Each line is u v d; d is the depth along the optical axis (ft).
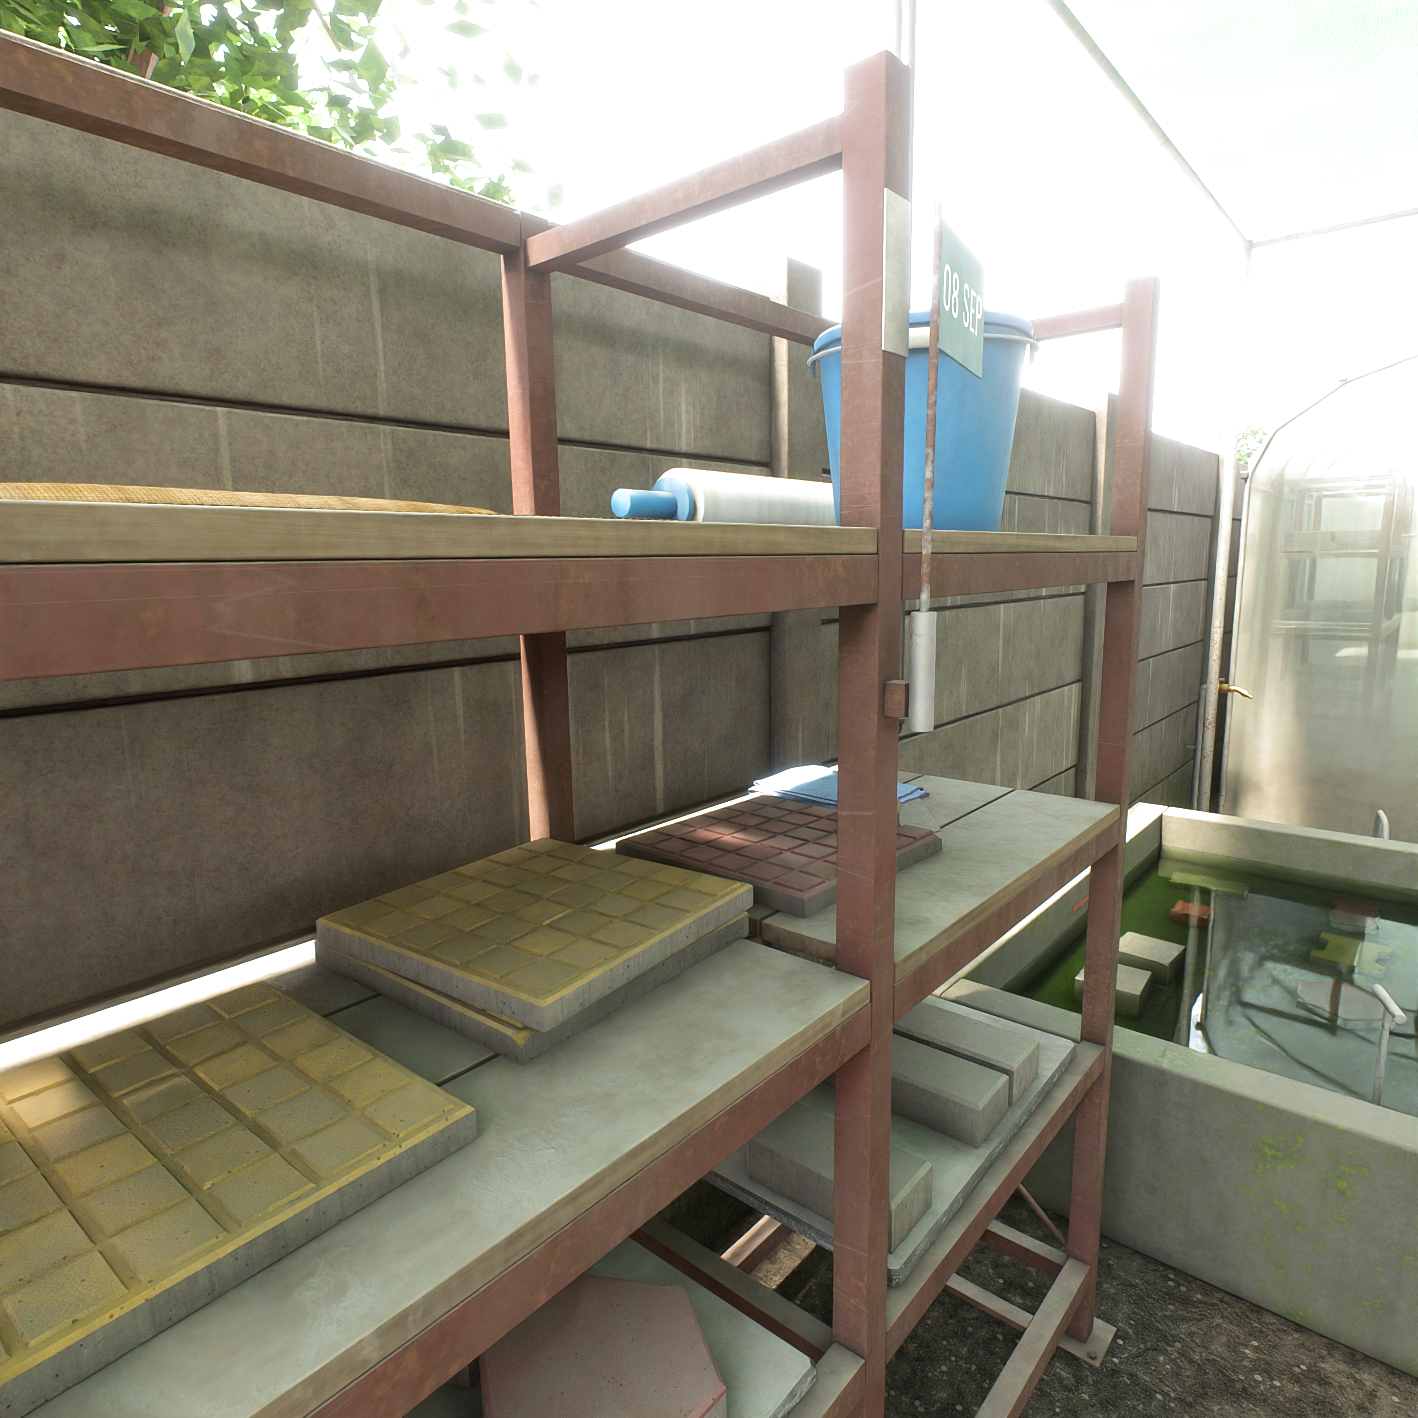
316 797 3.457
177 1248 1.508
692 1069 2.175
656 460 4.649
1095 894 4.568
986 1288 5.367
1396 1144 4.626
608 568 1.675
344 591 1.290
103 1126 1.845
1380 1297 4.763
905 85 2.291
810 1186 3.394
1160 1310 5.182
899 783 4.749
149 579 1.099
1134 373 4.116
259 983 2.492
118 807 2.945
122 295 2.803
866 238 2.317
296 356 3.225
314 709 3.417
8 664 1.001
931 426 2.357
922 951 2.864
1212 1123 5.210
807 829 3.806
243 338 3.084
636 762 4.785
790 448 5.341
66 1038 2.372
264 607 1.207
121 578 1.076
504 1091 2.098
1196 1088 5.242
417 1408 2.636
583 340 4.216
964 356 2.550
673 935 2.617
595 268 3.458
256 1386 1.347
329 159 2.653
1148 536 11.611
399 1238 1.642
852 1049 2.576
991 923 3.284
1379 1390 4.652
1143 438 4.129
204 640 1.154
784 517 4.050
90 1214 1.600
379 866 3.691
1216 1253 5.295
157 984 3.093
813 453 5.525
